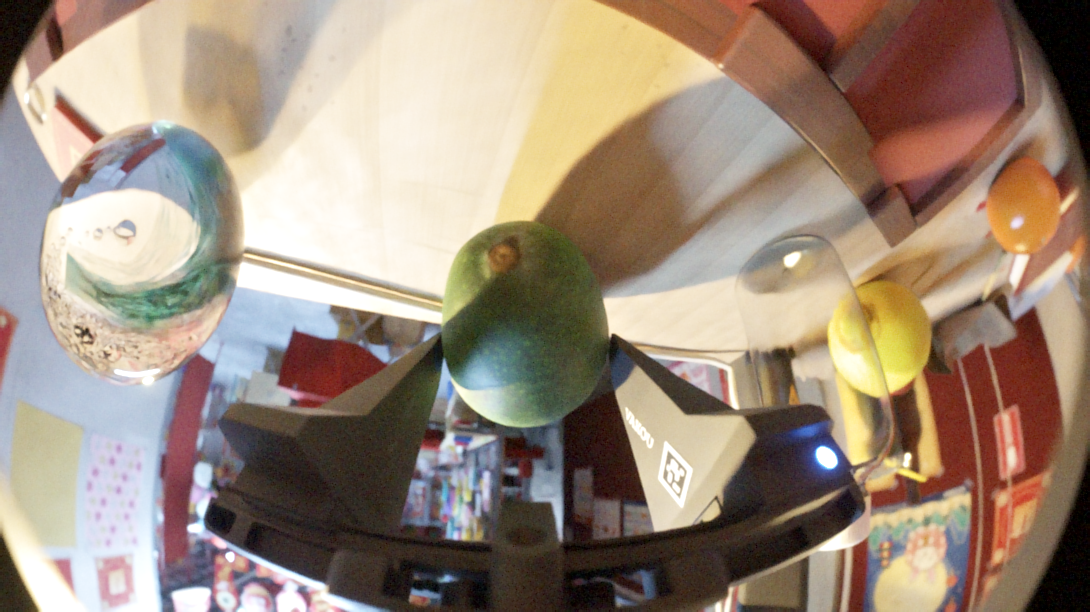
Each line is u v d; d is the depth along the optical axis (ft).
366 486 0.223
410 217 0.383
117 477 1.695
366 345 4.527
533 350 0.289
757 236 0.381
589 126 0.270
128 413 2.309
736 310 0.570
